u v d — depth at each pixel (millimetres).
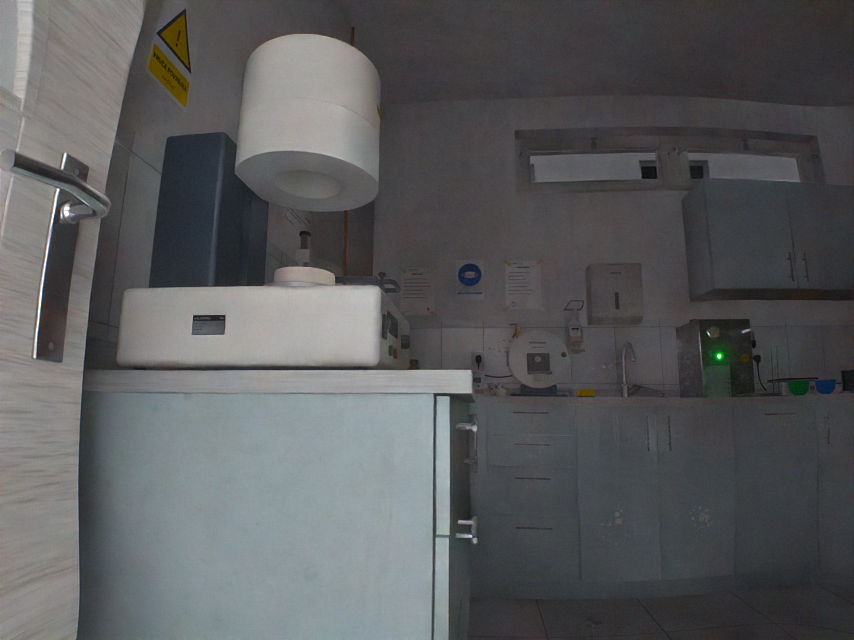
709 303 2910
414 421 658
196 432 682
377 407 665
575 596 2233
